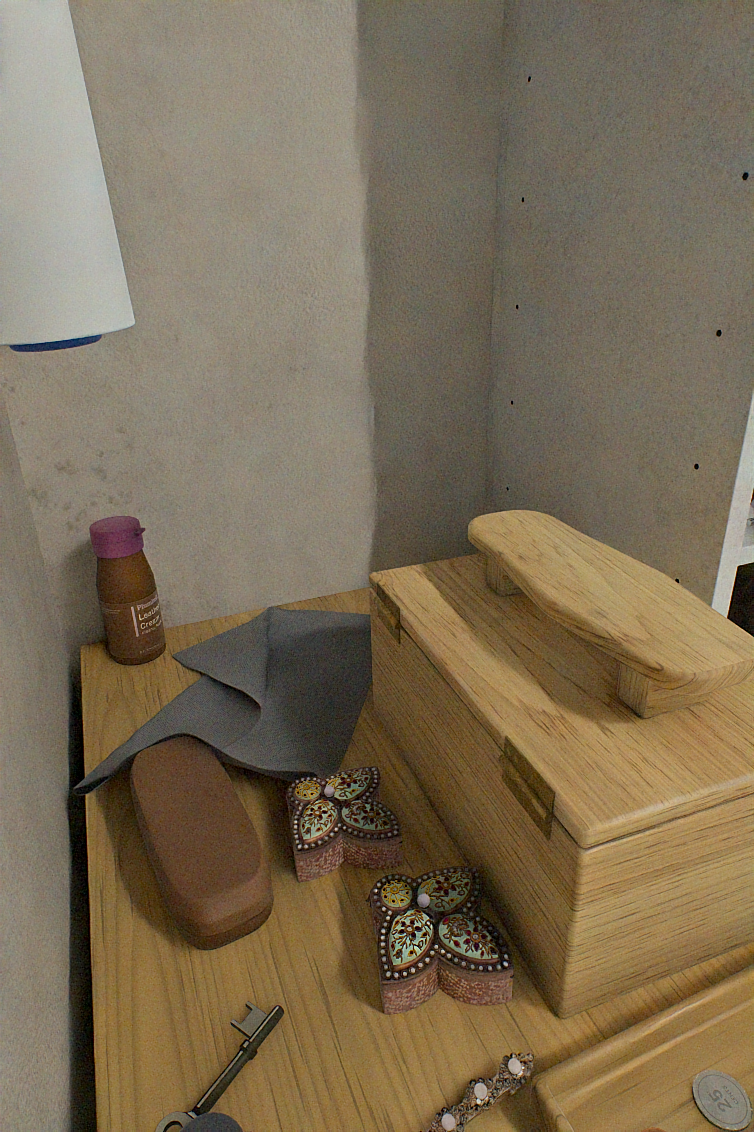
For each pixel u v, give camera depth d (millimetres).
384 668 542
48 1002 346
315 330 693
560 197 619
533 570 434
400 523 813
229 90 591
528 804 345
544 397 694
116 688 634
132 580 634
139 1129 317
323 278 677
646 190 528
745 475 500
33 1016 312
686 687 330
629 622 373
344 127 634
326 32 601
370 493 784
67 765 574
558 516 708
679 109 488
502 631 455
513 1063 323
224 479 716
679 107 487
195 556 736
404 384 750
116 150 578
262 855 407
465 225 709
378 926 392
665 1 483
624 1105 316
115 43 551
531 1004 363
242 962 389
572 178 600
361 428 750
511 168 678
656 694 363
